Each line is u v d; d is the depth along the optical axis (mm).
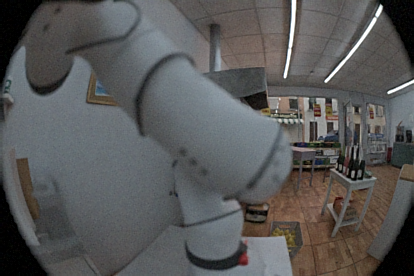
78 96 528
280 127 143
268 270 229
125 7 108
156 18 993
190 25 1558
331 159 2389
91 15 71
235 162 129
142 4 784
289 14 1148
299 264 657
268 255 299
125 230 777
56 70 85
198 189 238
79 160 547
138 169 988
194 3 1185
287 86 4051
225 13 1377
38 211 117
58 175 398
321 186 2258
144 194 1023
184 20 1417
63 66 95
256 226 1434
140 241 884
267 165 121
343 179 944
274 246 336
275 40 1849
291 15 1116
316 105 3721
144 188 1030
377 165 2236
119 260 620
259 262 222
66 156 465
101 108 692
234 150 131
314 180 2685
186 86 146
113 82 129
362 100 2772
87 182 581
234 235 201
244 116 146
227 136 136
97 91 640
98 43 93
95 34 93
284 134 144
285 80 3620
